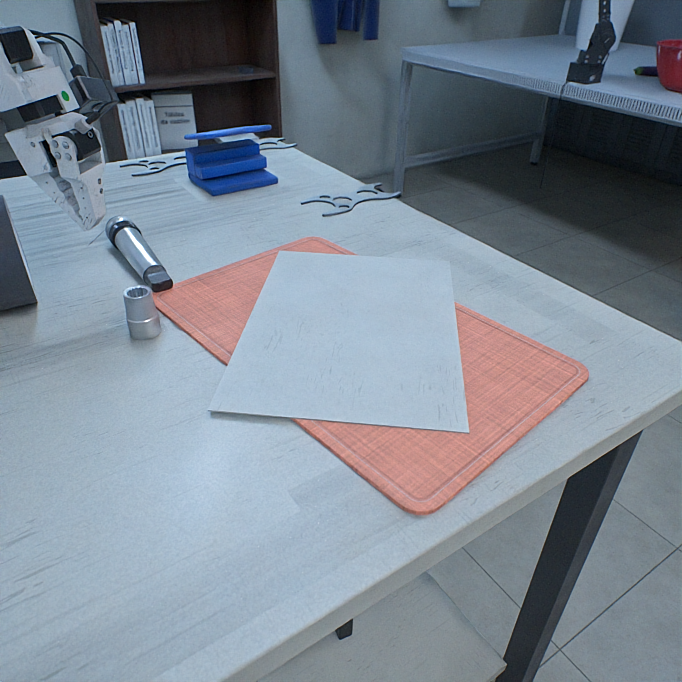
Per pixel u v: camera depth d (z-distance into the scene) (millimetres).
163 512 379
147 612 322
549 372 505
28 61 483
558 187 3558
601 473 603
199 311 580
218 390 475
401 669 869
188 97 2614
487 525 395
